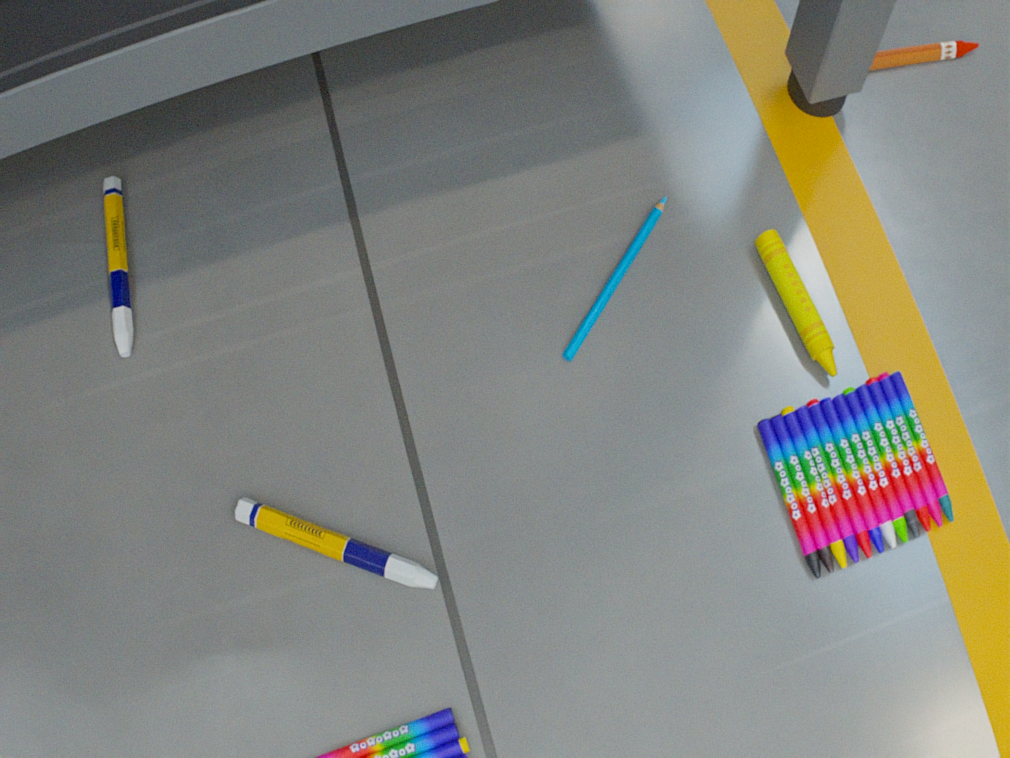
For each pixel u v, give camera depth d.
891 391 0.610
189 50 0.466
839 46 0.619
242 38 0.471
